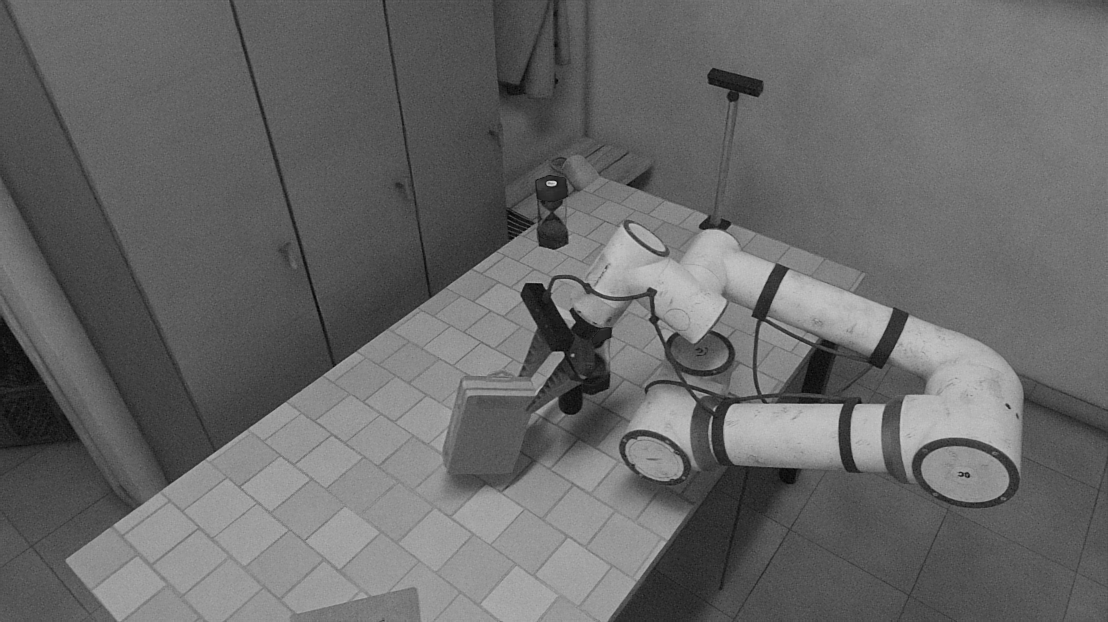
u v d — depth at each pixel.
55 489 2.246
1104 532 2.076
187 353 1.360
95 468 2.304
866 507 2.153
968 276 2.376
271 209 1.384
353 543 1.229
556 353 1.567
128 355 1.547
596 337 1.378
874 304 1.066
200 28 1.151
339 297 1.610
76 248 1.360
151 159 1.170
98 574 1.193
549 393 1.136
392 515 1.270
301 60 1.314
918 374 1.052
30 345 1.810
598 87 2.893
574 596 1.153
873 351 1.056
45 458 2.337
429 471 1.339
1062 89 1.956
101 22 1.039
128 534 1.248
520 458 1.358
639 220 1.943
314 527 1.254
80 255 1.368
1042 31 1.917
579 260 1.815
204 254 1.309
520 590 1.162
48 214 1.358
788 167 2.569
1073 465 2.253
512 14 2.263
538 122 2.767
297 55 1.304
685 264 1.095
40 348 1.767
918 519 2.120
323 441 1.396
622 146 2.972
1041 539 2.063
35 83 1.036
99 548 1.229
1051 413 2.412
